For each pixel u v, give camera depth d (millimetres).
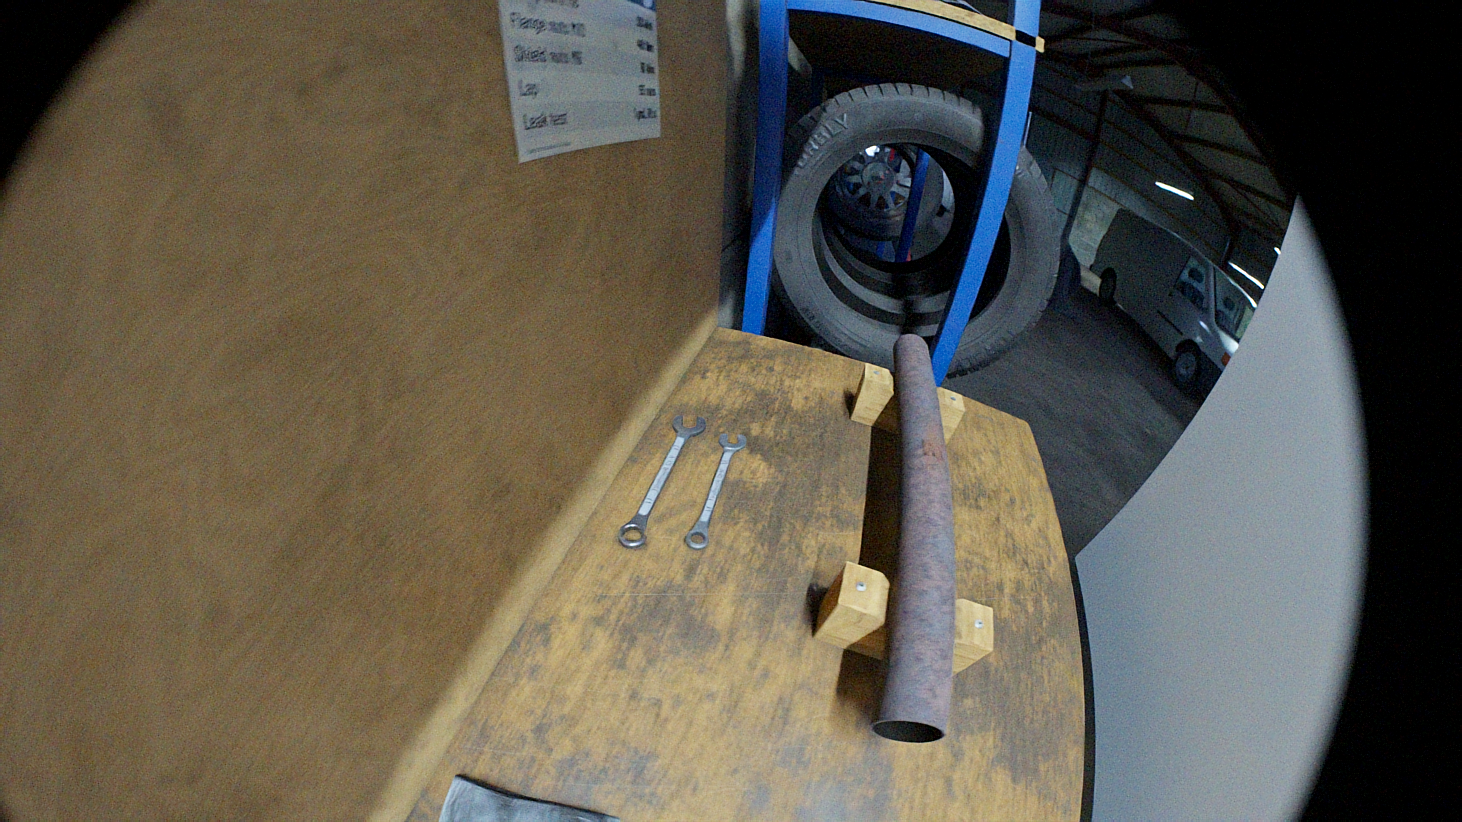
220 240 74
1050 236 407
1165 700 199
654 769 283
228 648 115
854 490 445
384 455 181
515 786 274
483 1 100
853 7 271
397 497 196
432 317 180
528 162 189
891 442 494
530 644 351
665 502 445
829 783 264
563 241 250
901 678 231
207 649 105
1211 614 166
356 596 183
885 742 278
